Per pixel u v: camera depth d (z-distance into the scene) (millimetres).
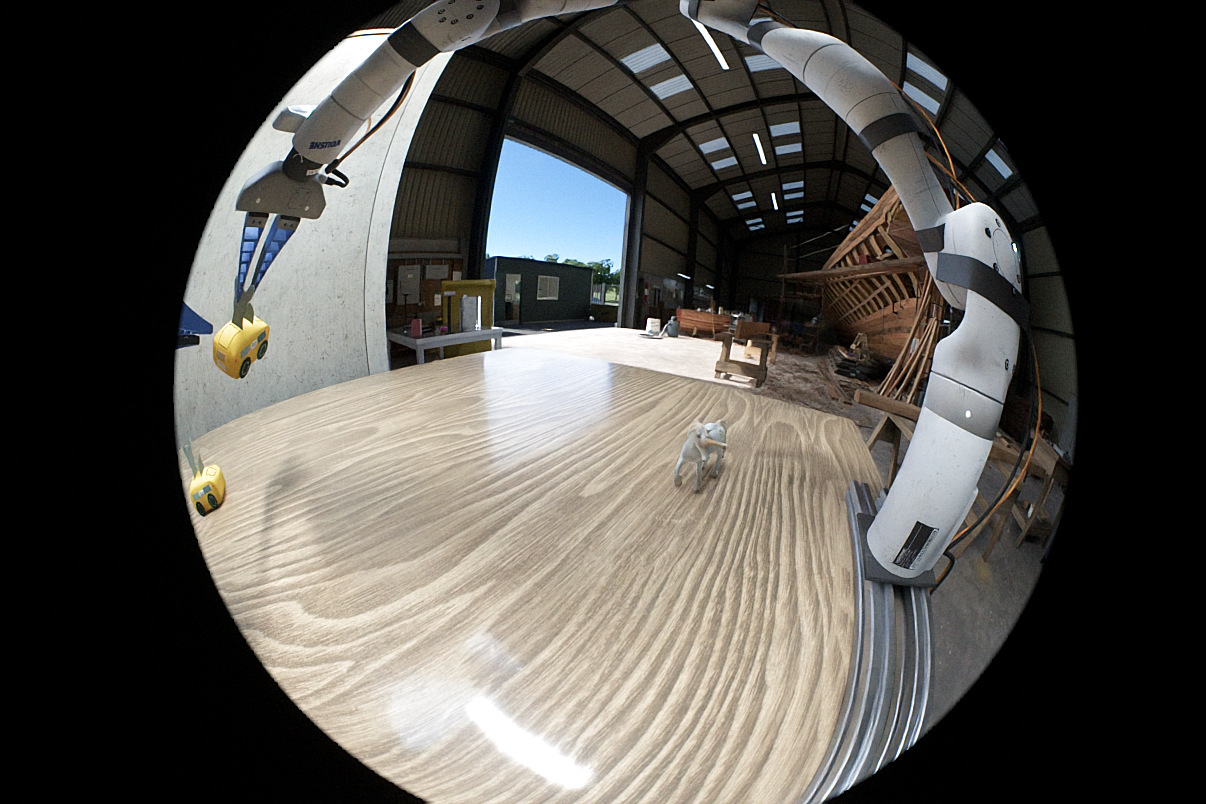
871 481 334
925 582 102
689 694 104
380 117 346
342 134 59
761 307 23177
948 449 106
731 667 121
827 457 419
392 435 371
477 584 176
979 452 78
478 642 125
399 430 391
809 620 146
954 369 103
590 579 204
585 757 55
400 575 155
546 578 198
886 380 4222
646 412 579
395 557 170
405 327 2356
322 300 516
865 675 61
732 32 90
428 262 4323
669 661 132
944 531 99
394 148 496
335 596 95
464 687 86
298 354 470
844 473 365
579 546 239
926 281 2852
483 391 621
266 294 280
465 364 857
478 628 137
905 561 124
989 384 69
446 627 128
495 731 60
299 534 121
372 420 404
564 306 12467
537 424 484
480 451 376
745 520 281
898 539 137
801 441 482
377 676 56
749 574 208
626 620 167
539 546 232
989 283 52
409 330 2169
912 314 4678
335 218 441
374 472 272
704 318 9529
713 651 137
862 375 5546
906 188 104
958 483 93
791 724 59
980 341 72
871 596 125
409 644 99
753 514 291
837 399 3581
